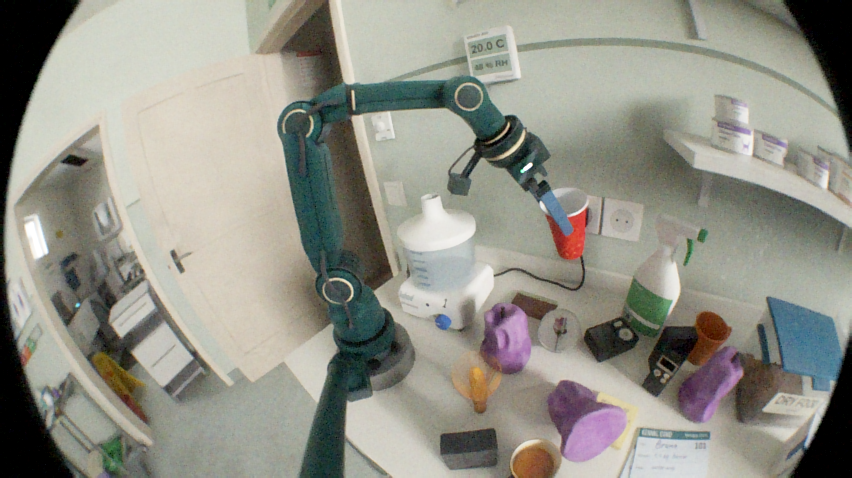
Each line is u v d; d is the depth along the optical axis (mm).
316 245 324
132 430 604
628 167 392
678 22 184
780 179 81
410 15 496
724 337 238
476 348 473
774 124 123
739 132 125
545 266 604
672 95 270
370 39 603
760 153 121
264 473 831
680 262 381
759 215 213
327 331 577
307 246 322
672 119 292
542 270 615
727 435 132
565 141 454
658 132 322
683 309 392
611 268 503
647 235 418
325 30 1460
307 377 456
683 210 344
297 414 1208
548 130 465
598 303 497
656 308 341
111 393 588
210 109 973
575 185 483
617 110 357
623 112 351
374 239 2297
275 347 1541
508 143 278
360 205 2116
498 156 297
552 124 454
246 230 1303
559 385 308
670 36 212
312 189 292
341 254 373
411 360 453
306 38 1378
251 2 873
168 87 720
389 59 606
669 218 303
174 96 776
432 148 674
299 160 274
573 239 386
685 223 277
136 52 489
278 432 1086
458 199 702
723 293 317
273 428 1107
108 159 584
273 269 1488
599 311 476
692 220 336
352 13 583
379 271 2395
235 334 1321
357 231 2141
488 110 267
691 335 258
